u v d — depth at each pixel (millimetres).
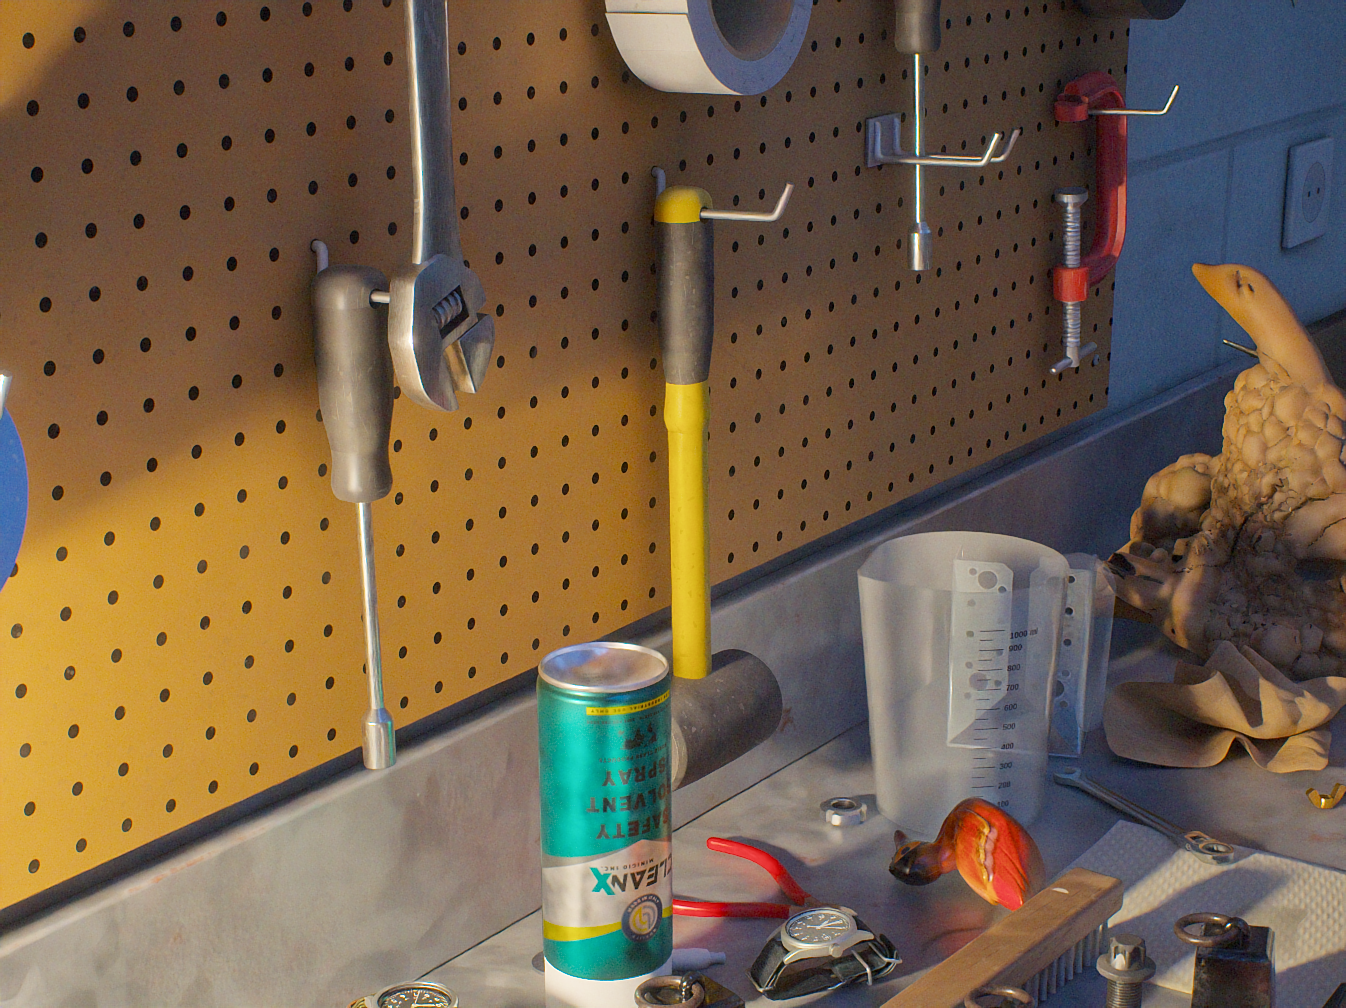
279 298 1080
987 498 1677
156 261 1017
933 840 1418
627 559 1332
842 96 1429
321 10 1070
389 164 1123
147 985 1092
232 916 1130
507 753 1281
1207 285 1684
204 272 1040
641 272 1297
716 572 1407
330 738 1158
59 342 982
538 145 1208
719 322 1365
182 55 1009
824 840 1417
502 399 1220
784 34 1259
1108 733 1533
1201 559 1684
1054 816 1451
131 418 1021
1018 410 1683
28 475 981
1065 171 1679
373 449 1095
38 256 966
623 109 1260
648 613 1358
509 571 1249
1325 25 2078
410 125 1032
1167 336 1921
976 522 1669
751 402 1406
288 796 1172
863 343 1497
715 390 1374
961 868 1331
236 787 1111
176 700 1070
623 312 1290
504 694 1300
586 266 1257
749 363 1397
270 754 1126
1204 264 1694
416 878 1236
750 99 1352
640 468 1327
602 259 1267
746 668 1369
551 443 1259
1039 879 1306
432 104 1031
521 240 1210
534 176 1210
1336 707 1558
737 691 1351
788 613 1488
